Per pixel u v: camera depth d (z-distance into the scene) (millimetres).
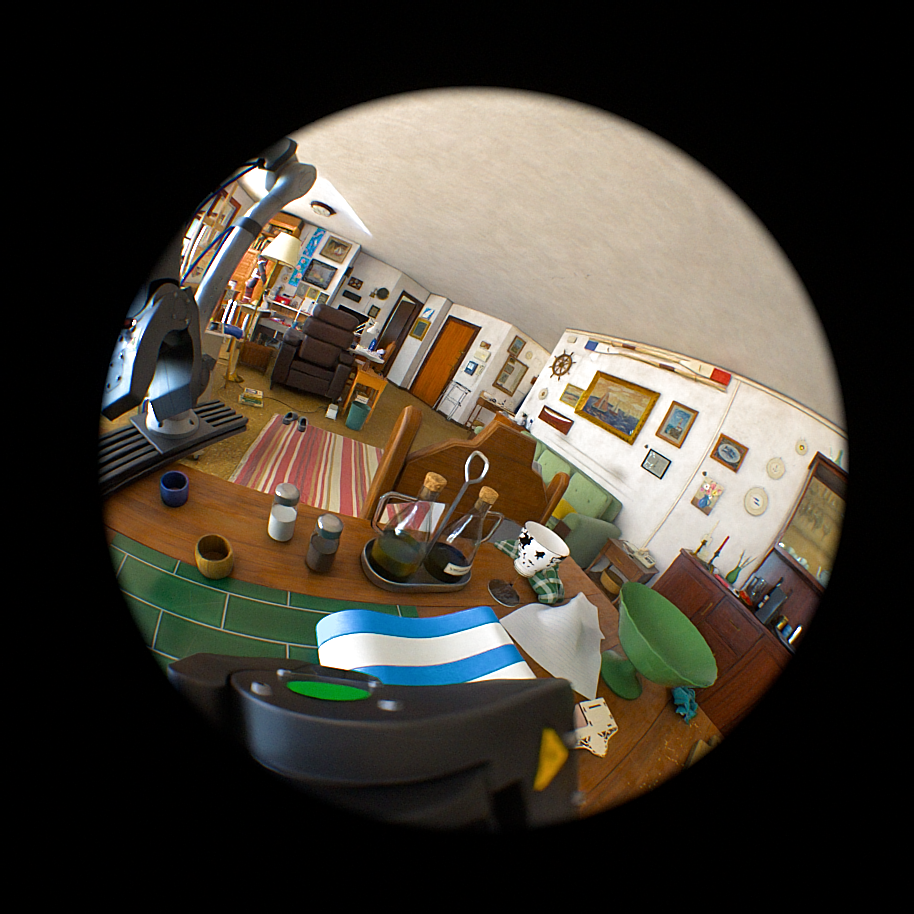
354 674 87
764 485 1339
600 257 1632
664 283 1422
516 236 1959
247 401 1883
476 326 5591
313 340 2416
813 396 898
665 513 2038
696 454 1921
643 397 2485
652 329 2175
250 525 293
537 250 2041
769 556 1144
